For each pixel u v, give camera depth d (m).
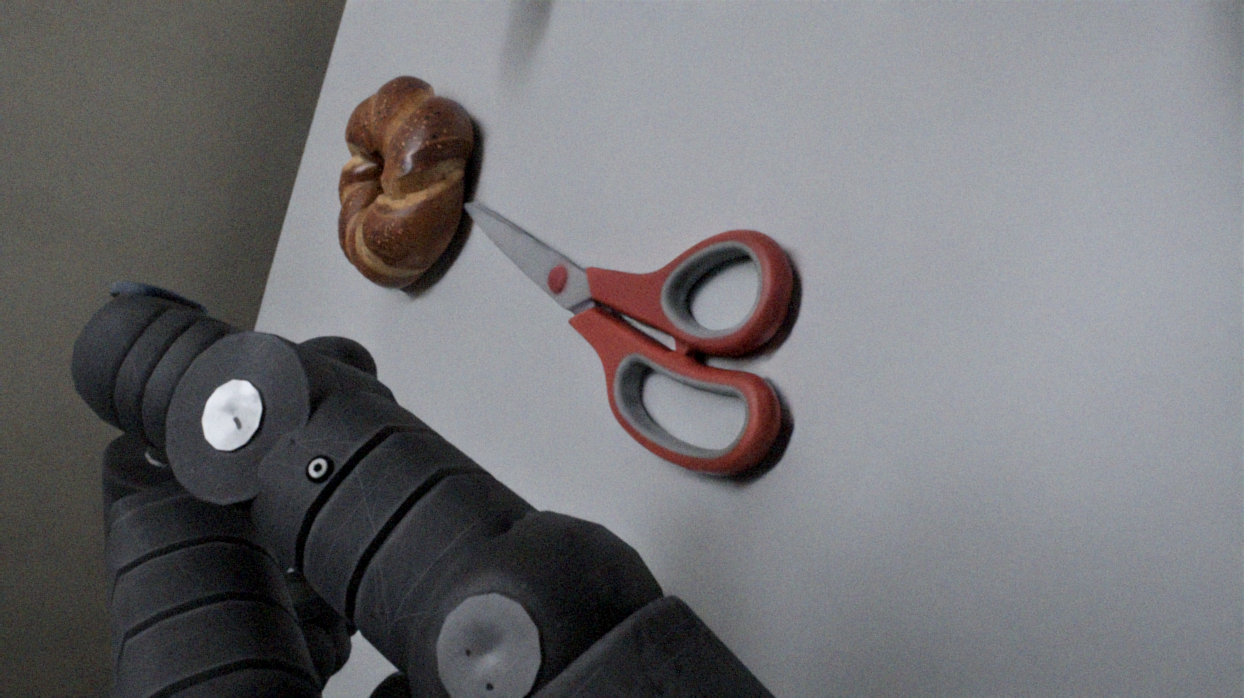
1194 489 0.166
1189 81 0.177
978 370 0.203
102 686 0.769
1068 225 0.192
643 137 0.310
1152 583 0.169
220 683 0.099
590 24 0.346
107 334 0.124
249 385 0.111
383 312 0.453
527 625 0.088
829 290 0.239
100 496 0.704
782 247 0.254
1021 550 0.189
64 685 0.747
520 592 0.090
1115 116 0.187
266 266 0.711
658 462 0.280
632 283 0.286
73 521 0.698
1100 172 0.188
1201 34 0.176
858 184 0.236
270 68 0.654
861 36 0.243
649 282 0.280
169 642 0.104
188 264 0.675
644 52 0.317
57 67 0.575
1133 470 0.175
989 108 0.210
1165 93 0.180
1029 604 0.186
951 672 0.197
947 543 0.202
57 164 0.597
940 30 0.224
